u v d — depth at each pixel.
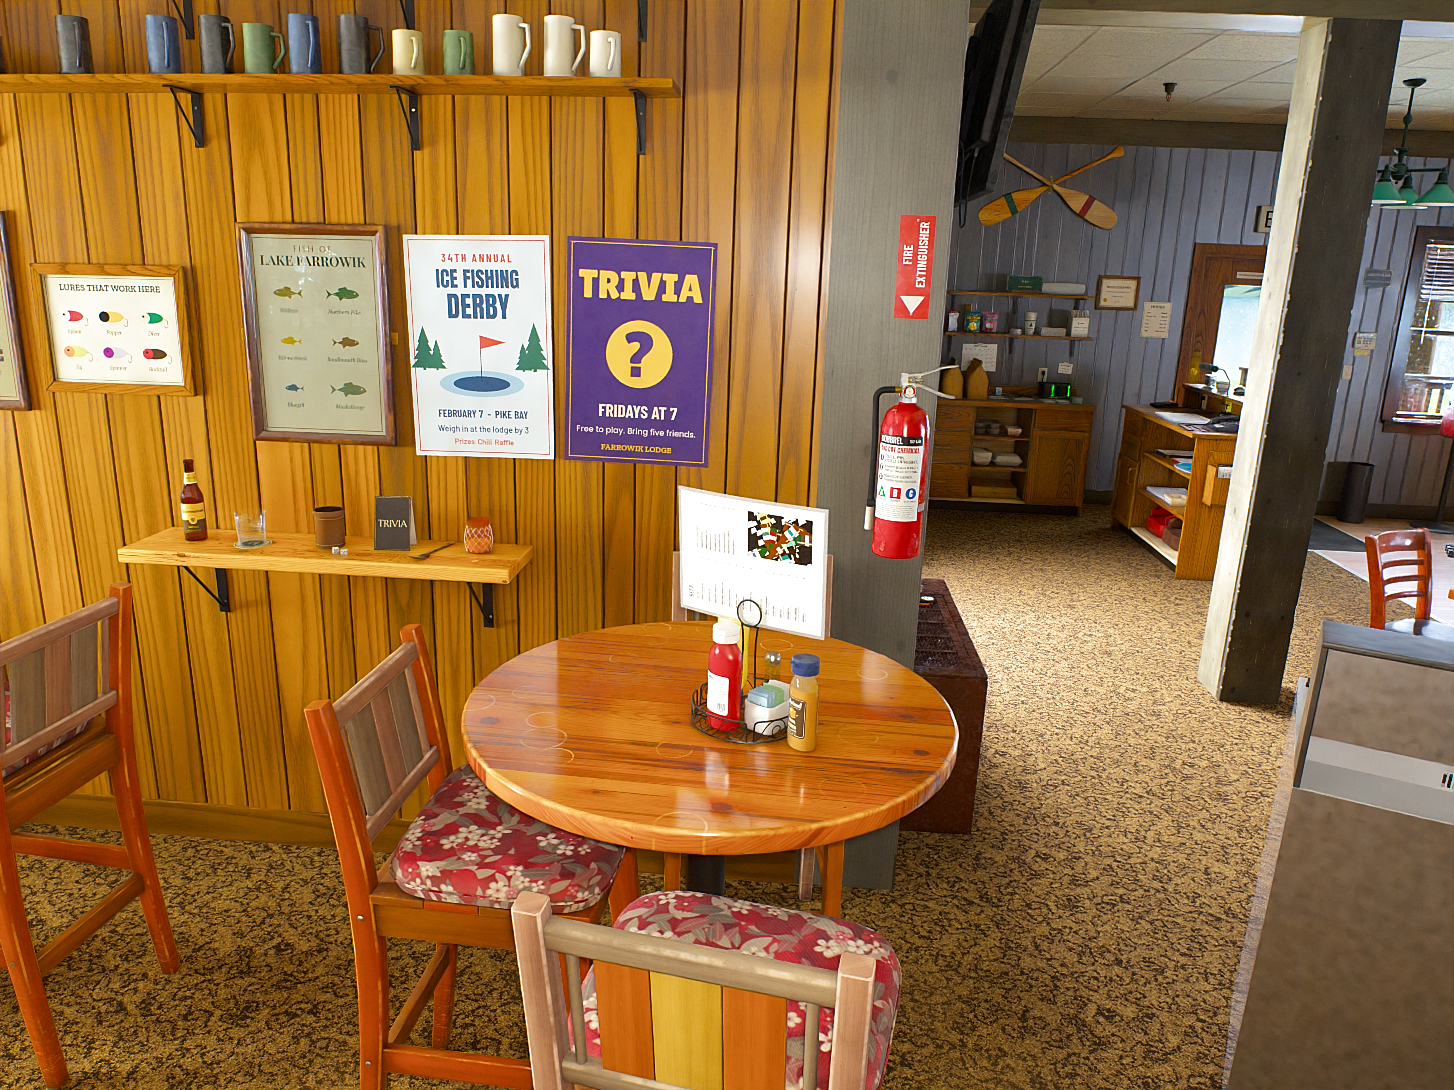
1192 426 6.463
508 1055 2.396
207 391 2.853
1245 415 4.444
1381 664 1.784
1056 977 2.725
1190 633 5.454
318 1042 2.412
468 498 2.876
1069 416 7.825
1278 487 4.299
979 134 2.692
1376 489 8.327
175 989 2.566
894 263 2.611
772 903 3.015
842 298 2.645
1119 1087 2.350
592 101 2.566
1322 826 1.892
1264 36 4.995
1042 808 3.603
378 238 2.684
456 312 2.736
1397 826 1.826
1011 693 4.596
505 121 2.596
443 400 2.803
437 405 2.809
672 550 2.867
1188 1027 2.547
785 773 1.624
